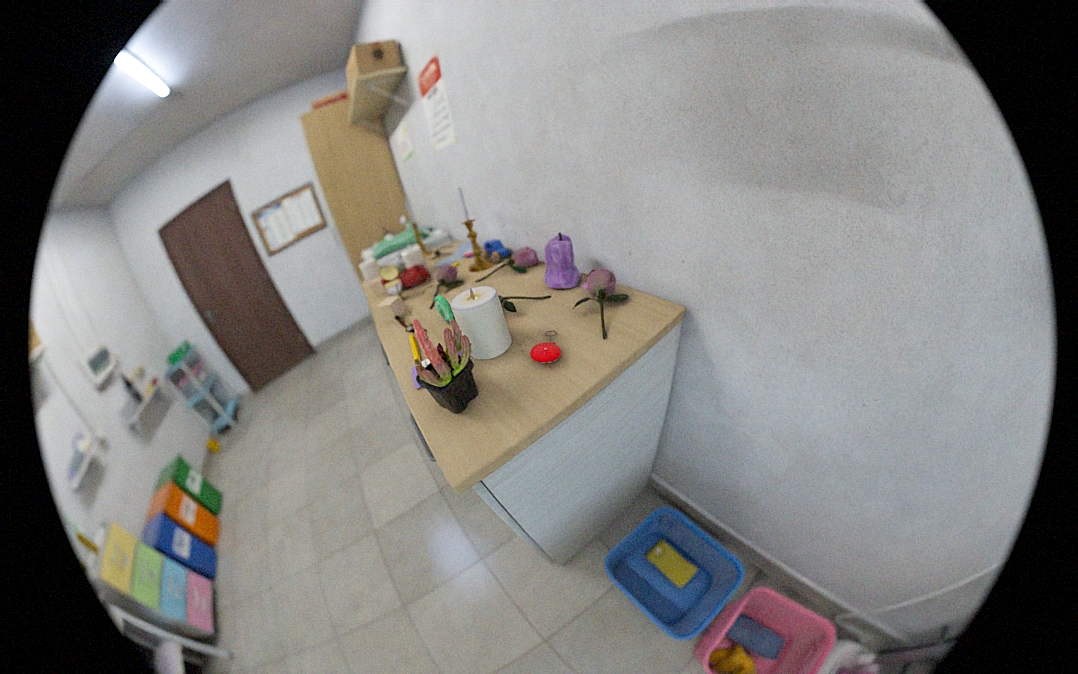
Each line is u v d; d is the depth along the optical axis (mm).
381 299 858
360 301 2682
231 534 854
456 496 1127
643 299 557
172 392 1163
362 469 1290
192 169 970
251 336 1975
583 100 432
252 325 1954
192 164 948
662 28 237
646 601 661
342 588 747
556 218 702
